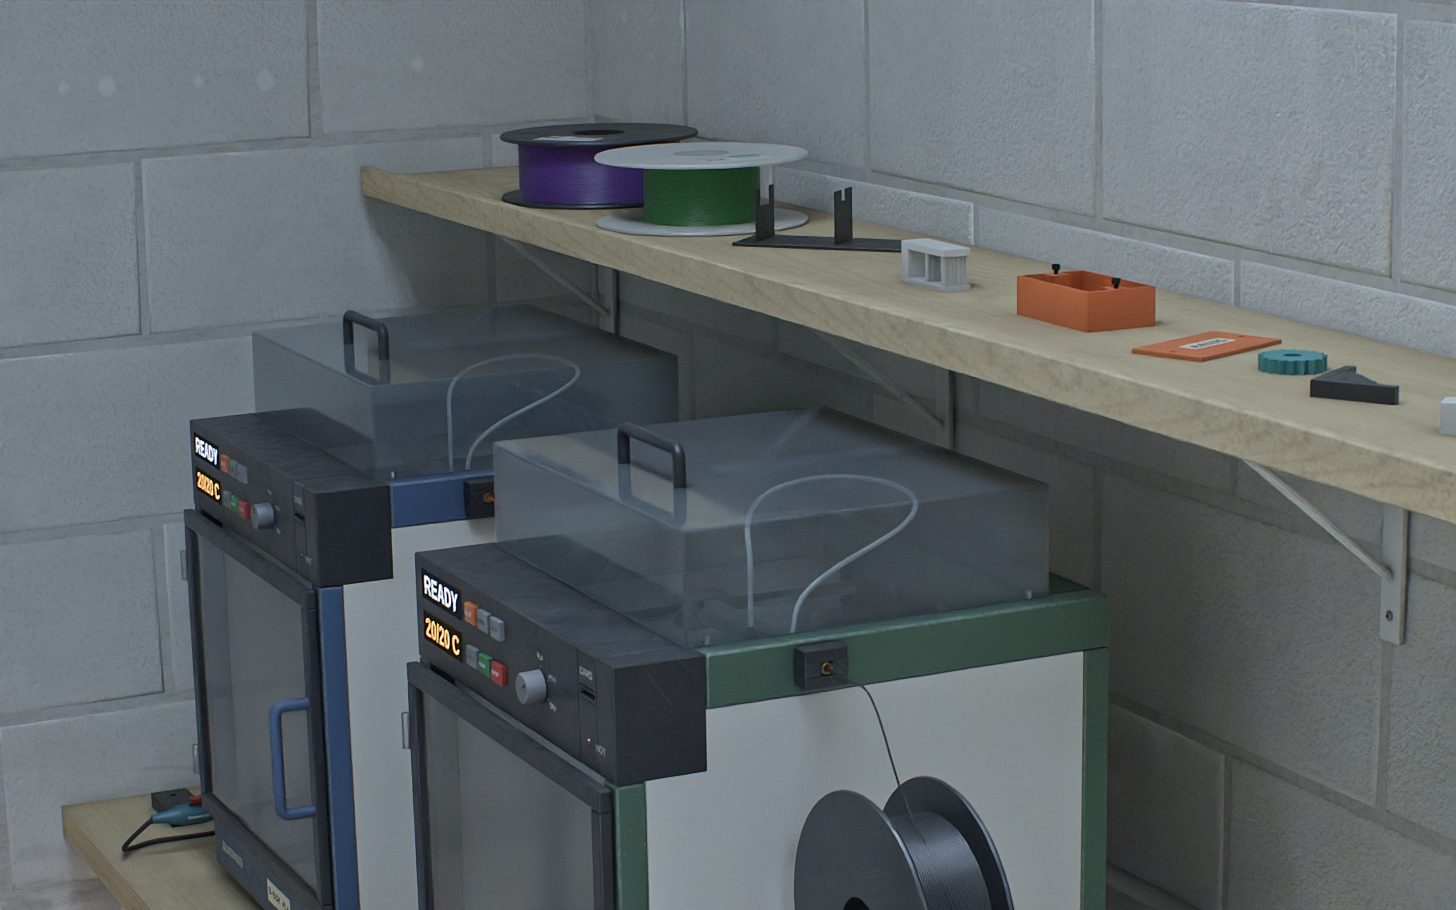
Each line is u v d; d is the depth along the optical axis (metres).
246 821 3.056
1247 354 2.165
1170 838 2.552
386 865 2.765
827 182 2.978
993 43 2.669
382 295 3.408
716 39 3.164
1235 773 2.454
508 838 2.525
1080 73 2.548
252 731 3.096
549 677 2.213
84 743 3.351
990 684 2.243
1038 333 2.266
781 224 2.859
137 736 3.376
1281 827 2.403
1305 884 2.381
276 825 3.042
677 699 2.131
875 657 2.195
